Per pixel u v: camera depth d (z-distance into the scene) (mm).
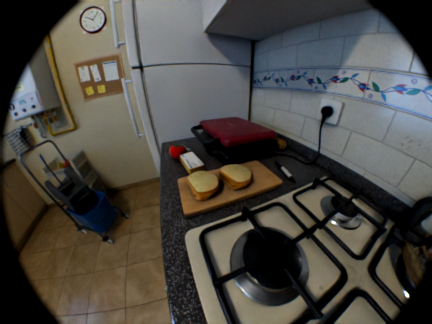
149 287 755
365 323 96
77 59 742
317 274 176
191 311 147
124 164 1505
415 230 125
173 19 419
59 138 993
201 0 403
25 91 493
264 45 565
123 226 1181
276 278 163
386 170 270
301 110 512
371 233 219
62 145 1041
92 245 954
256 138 458
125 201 1483
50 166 946
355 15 194
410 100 174
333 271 175
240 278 183
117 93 1080
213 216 302
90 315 501
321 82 390
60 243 885
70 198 788
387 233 209
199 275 189
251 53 676
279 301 150
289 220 277
